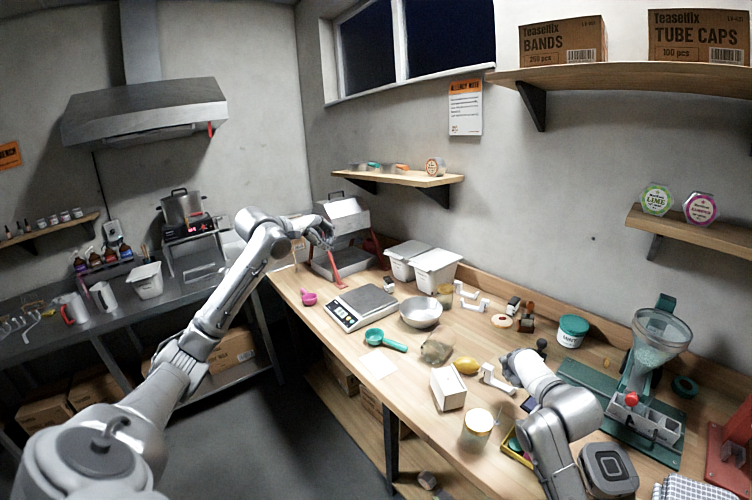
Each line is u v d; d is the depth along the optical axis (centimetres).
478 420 49.7
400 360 79.2
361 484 116.4
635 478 34.7
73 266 128.3
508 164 89.0
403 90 115.1
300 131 199.8
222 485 112.5
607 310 73.6
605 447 42.0
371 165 127.2
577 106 64.9
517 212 91.7
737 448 29.4
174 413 152.1
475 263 113.3
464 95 92.4
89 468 12.1
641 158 55.8
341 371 144.1
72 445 12.7
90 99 95.0
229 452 130.8
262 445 136.5
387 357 80.8
